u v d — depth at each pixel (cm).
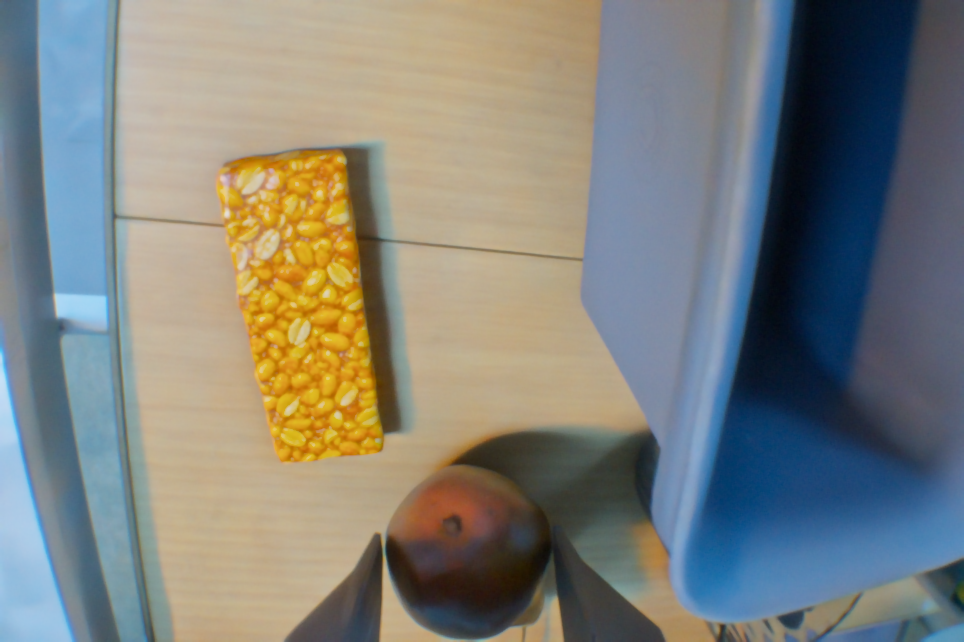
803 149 24.5
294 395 24.9
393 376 27.0
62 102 77.3
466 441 28.9
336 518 29.4
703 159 15.4
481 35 22.3
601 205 23.3
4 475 21.6
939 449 18.6
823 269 23.9
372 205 24.1
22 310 21.5
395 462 28.7
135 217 22.8
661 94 17.7
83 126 79.0
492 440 29.1
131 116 21.2
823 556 16.3
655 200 18.4
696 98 15.6
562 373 28.4
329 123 22.6
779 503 17.5
